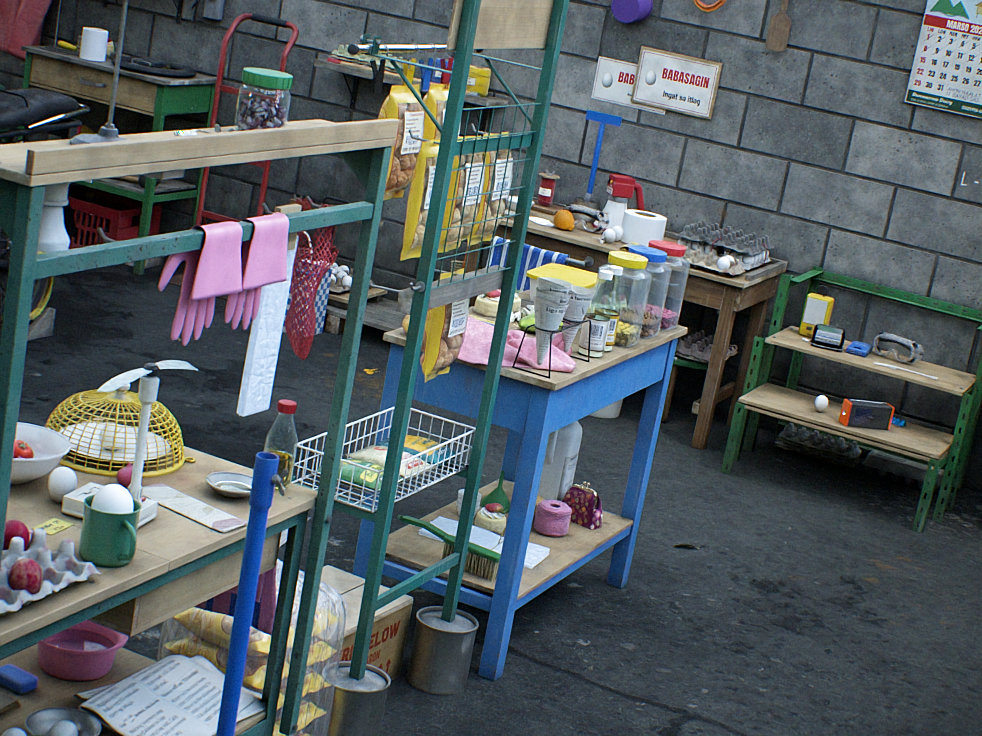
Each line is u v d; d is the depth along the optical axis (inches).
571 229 259.26
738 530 222.24
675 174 268.51
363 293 117.67
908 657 191.85
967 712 180.41
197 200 301.33
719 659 182.39
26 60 294.58
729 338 250.04
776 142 261.48
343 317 276.70
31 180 84.25
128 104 287.74
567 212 258.83
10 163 86.07
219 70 288.34
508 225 258.37
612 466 238.25
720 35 262.39
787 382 264.77
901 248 256.35
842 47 255.36
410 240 141.52
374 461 153.86
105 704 117.51
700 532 219.00
